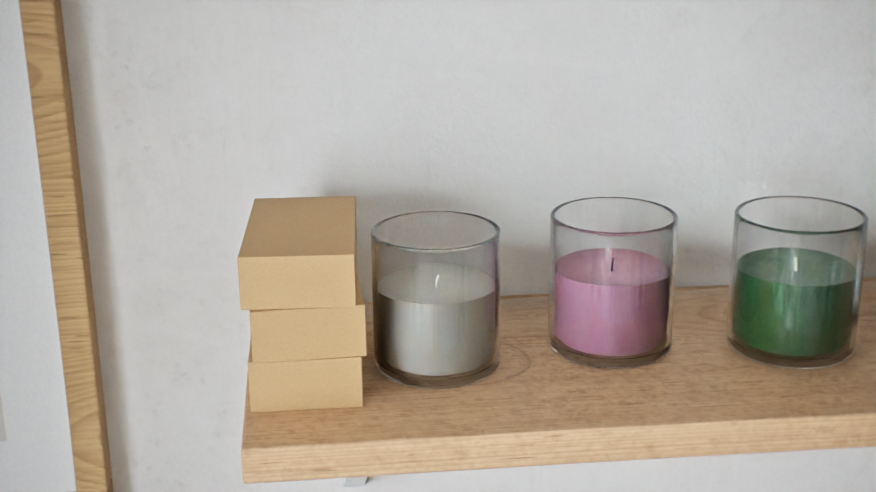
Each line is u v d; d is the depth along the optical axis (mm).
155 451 924
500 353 809
